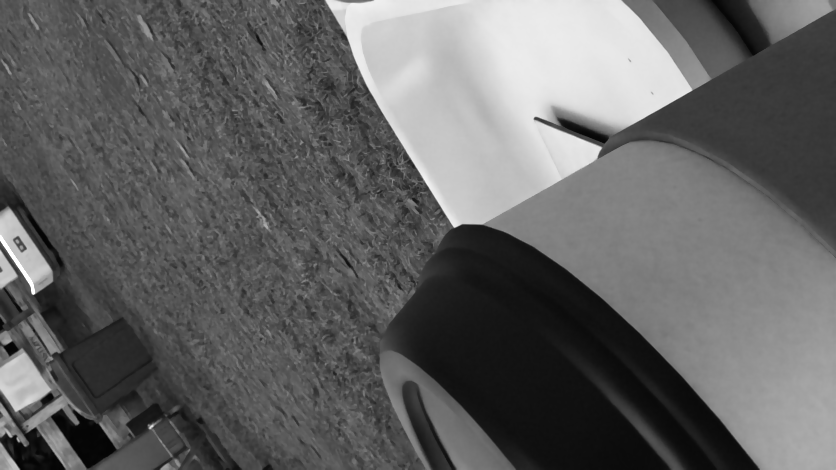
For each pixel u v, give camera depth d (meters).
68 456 13.447
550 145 0.415
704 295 0.162
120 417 11.310
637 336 0.157
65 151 7.344
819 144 0.174
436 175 0.451
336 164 3.794
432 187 0.455
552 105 0.411
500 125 0.446
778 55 0.192
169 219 6.029
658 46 0.304
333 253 4.307
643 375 0.156
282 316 5.275
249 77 3.993
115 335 9.283
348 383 5.076
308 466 6.809
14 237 10.319
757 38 0.319
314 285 4.667
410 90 0.449
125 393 9.194
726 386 0.157
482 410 0.158
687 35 0.311
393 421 4.883
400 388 0.183
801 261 0.166
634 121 0.379
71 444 14.538
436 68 0.449
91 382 9.155
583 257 0.166
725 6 0.321
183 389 8.915
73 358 9.147
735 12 0.320
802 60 0.188
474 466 0.185
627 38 0.359
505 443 0.156
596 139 0.401
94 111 6.119
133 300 8.379
